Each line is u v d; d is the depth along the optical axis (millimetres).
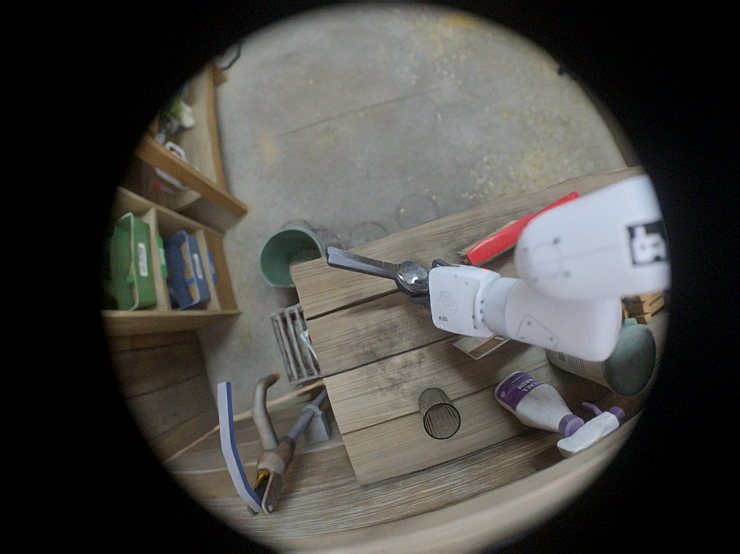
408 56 1524
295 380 1046
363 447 512
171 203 1168
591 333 205
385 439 512
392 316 533
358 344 530
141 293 805
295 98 1513
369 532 177
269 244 1167
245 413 1359
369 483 505
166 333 1171
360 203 1443
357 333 532
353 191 1450
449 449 508
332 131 1485
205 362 1387
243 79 1541
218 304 1213
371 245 547
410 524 175
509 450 480
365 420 517
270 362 1380
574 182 549
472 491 405
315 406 831
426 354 525
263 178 1470
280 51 1555
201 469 771
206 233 1300
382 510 425
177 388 1125
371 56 1530
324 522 425
